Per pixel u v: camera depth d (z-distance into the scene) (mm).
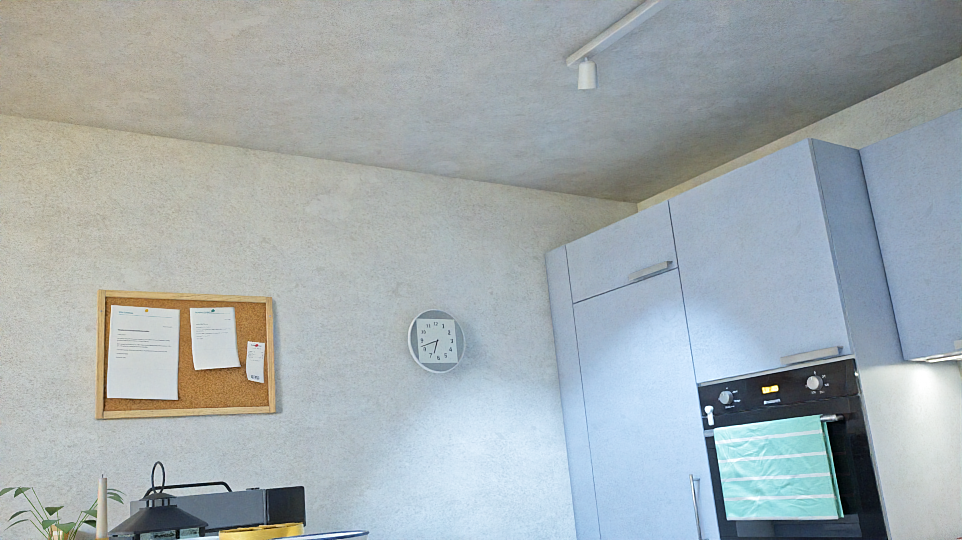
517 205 3592
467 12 2223
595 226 3823
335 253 3044
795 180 2556
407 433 3021
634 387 3093
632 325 3121
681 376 2901
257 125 2779
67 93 2442
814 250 2486
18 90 2395
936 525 2387
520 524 3189
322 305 2963
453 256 3335
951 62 2780
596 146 3248
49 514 2218
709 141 3306
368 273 3100
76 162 2615
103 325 2521
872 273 2536
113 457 2459
